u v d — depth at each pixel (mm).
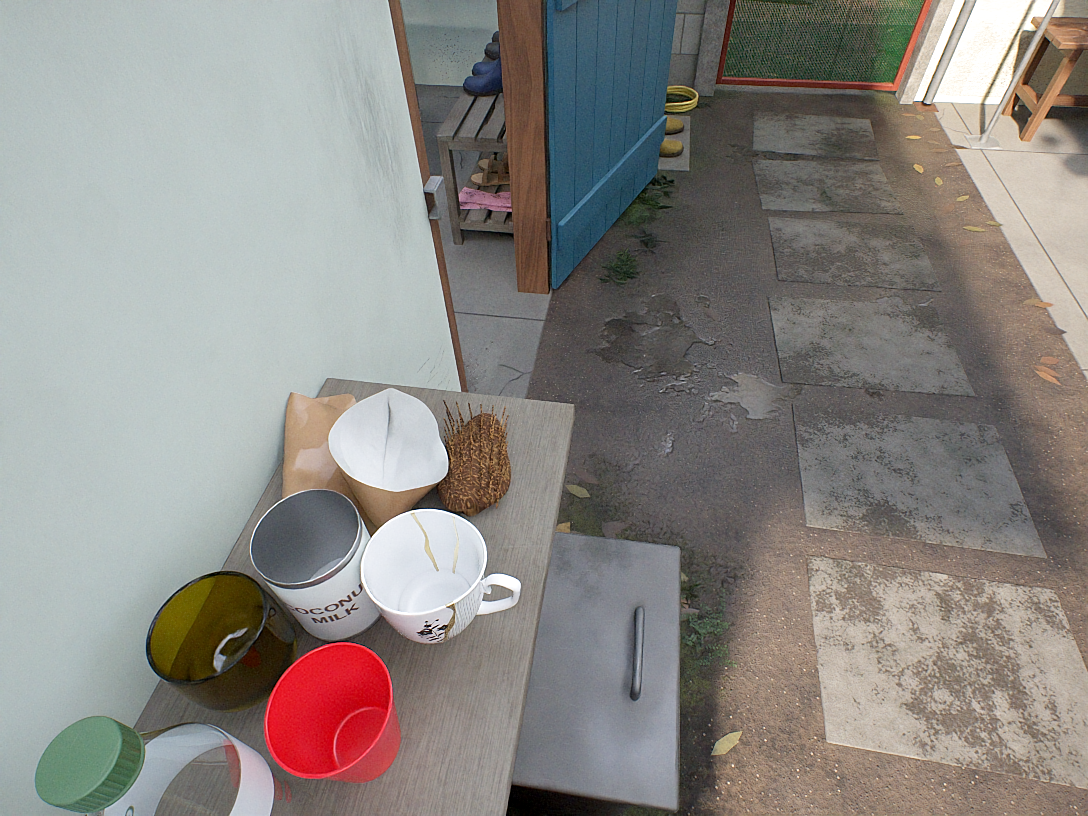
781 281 2373
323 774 343
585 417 1944
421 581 503
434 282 1013
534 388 2033
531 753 844
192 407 476
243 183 507
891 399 1960
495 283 2412
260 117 520
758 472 1788
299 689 393
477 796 412
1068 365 2036
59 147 346
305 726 402
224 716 449
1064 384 1981
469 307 2319
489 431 579
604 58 1990
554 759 839
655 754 839
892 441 1845
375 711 445
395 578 480
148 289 420
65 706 390
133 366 415
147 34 397
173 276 442
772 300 2294
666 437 1883
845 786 1266
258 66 510
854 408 1939
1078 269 2372
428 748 431
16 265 329
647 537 1657
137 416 423
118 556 419
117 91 379
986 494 1714
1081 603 1506
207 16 447
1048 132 3112
